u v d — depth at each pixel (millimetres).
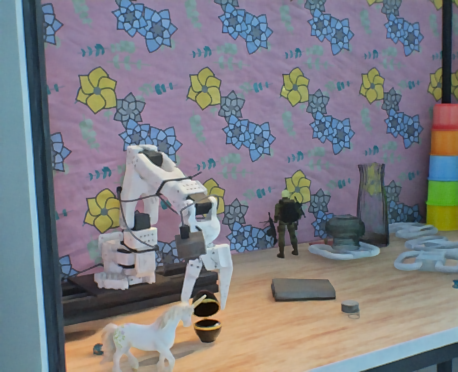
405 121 1849
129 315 1152
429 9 1856
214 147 1539
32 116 670
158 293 1207
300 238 1696
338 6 1688
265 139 1611
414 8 1826
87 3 1353
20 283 752
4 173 768
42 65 670
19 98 674
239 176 1582
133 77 1420
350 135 1750
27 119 667
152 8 1427
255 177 1606
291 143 1653
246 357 943
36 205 681
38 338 702
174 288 1217
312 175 1697
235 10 1534
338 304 1176
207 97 1517
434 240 1553
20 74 661
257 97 1588
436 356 1037
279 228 1542
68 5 1333
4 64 716
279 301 1205
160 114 1461
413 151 1876
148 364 929
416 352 997
